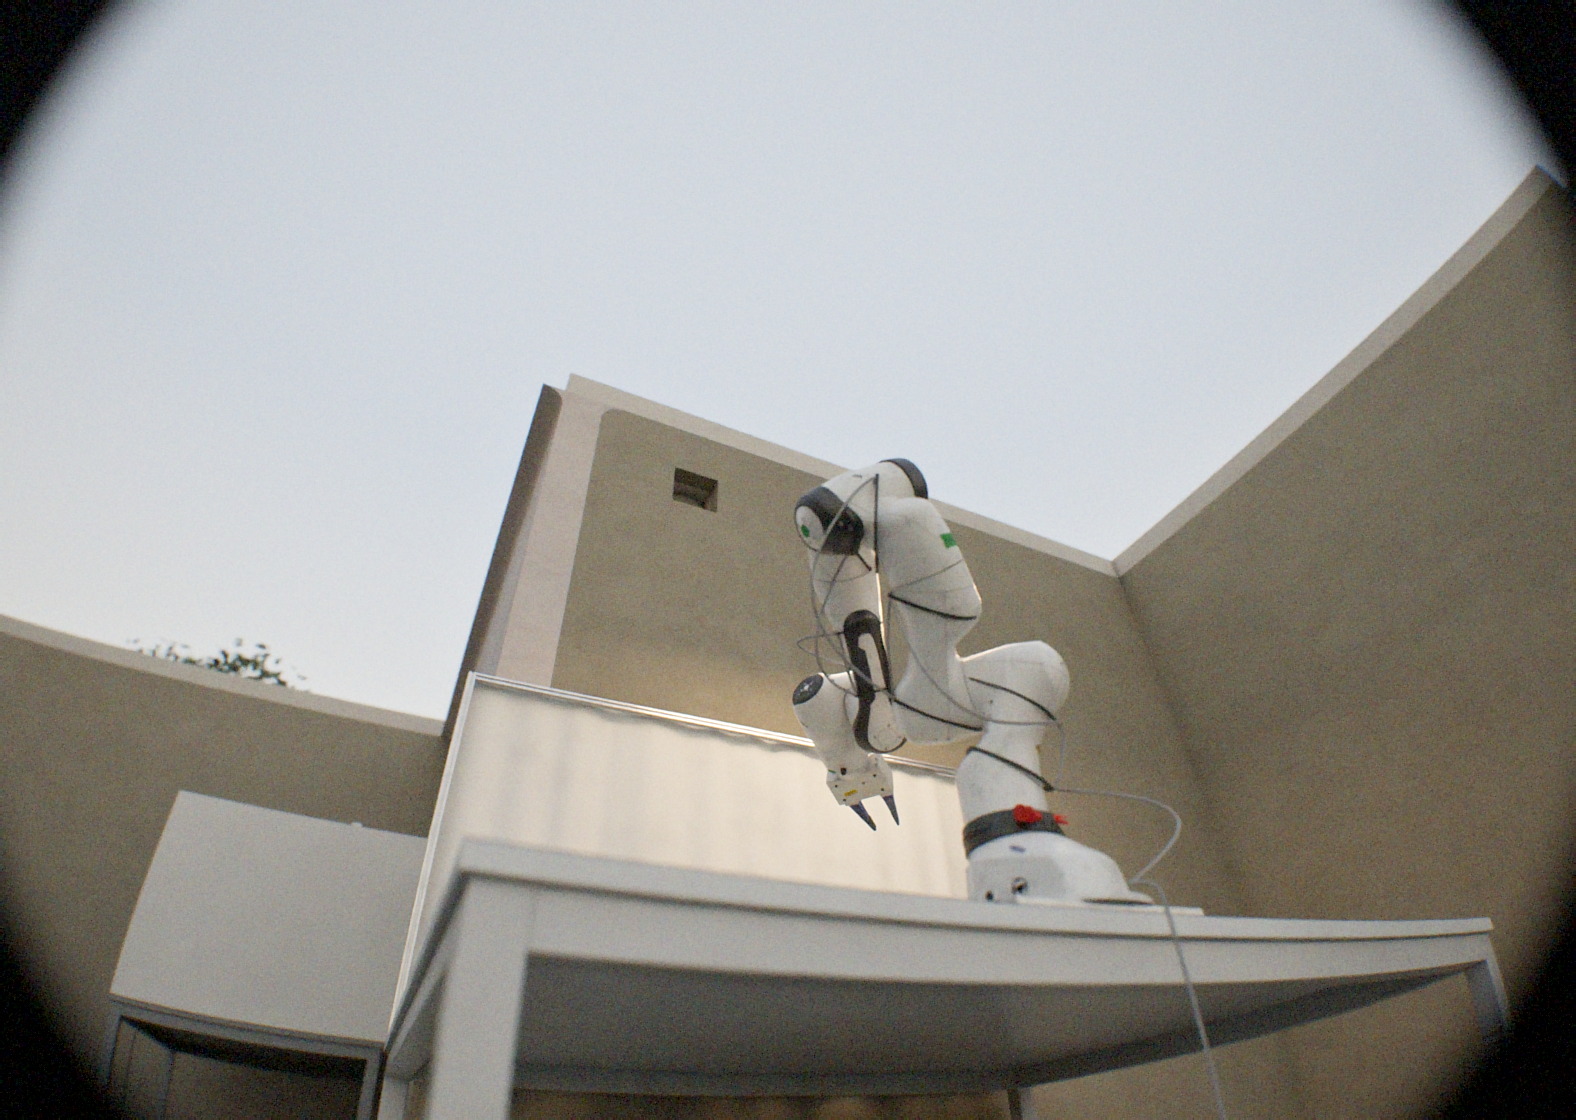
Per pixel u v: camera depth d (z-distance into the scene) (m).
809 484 3.227
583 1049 1.262
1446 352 2.596
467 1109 0.432
